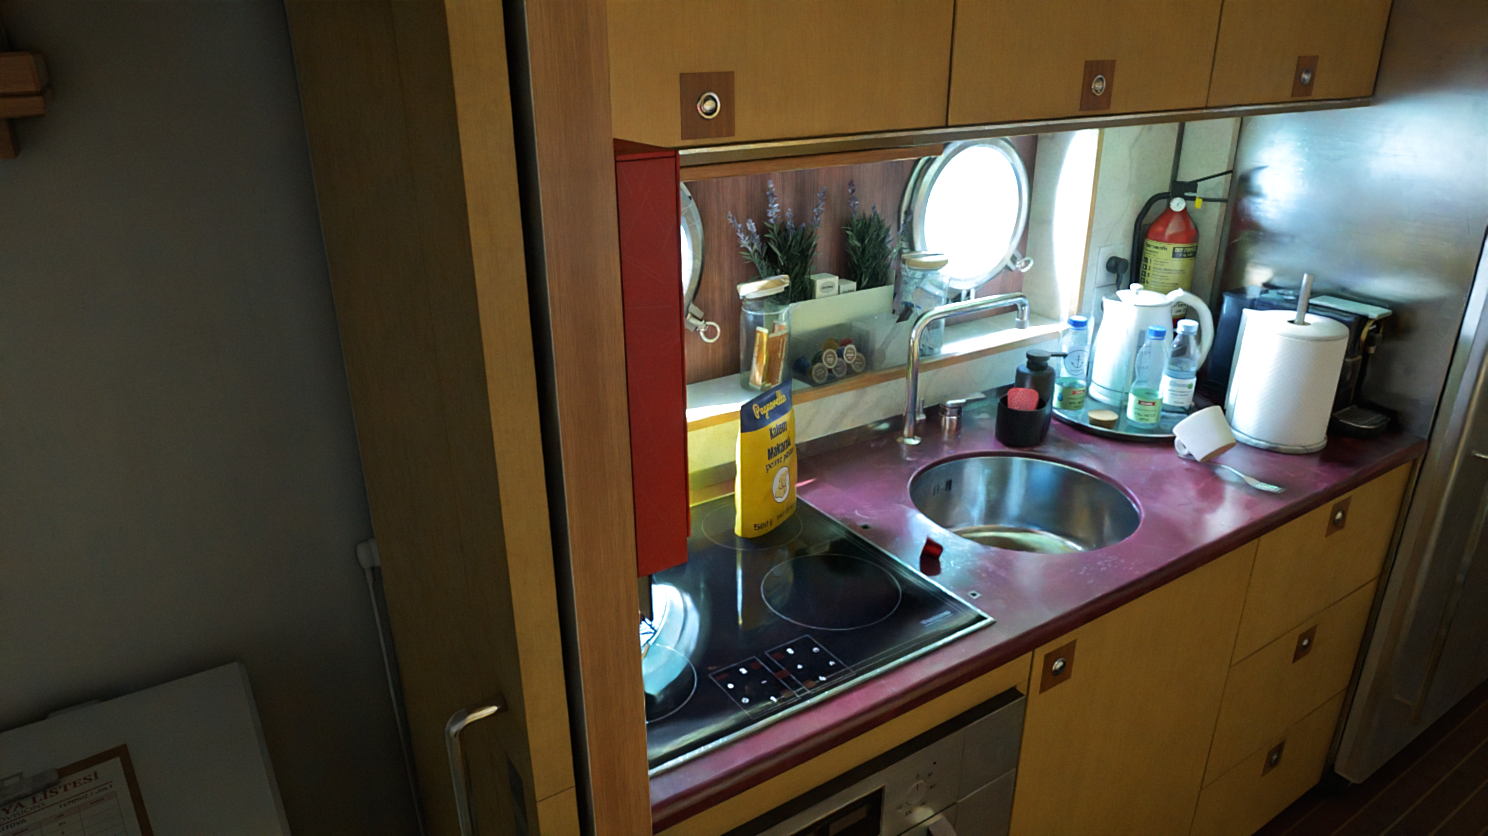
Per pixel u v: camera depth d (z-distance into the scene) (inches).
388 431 34.57
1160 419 75.89
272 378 48.19
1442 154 67.13
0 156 37.16
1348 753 82.56
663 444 26.35
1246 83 60.85
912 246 76.17
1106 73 53.25
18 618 45.15
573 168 22.09
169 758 42.81
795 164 43.76
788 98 42.44
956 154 75.02
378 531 41.46
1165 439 71.60
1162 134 80.91
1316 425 69.14
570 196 22.27
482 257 21.78
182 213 43.71
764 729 42.79
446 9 19.69
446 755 39.20
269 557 50.95
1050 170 81.03
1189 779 68.41
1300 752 79.81
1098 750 59.00
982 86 48.50
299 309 47.86
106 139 41.20
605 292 23.55
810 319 70.83
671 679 45.91
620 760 28.79
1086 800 60.32
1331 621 74.05
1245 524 59.86
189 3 41.29
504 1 21.17
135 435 45.53
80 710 45.86
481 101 20.66
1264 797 78.44
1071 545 70.39
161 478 46.77
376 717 57.54
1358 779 82.47
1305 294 68.37
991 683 49.84
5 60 30.65
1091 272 81.47
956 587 53.51
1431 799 84.56
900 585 53.47
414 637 39.48
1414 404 72.27
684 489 27.25
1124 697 58.64
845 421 71.02
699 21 38.95
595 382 24.20
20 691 46.19
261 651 52.33
